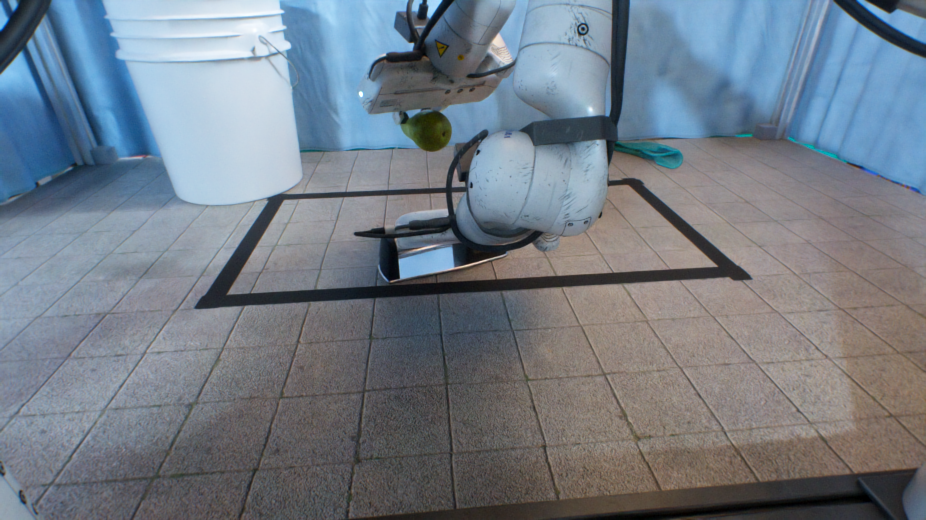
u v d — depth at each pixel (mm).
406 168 1144
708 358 560
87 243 826
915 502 339
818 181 1043
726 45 1227
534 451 451
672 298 666
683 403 501
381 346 584
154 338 602
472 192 357
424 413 493
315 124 1243
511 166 335
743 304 652
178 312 649
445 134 678
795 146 1262
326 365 556
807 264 741
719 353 567
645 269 733
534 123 339
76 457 451
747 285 692
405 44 1160
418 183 1057
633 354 567
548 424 479
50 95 1105
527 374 540
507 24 1163
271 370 550
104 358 570
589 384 526
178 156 914
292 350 579
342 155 1235
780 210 915
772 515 353
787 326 610
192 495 416
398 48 1166
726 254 771
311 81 1189
